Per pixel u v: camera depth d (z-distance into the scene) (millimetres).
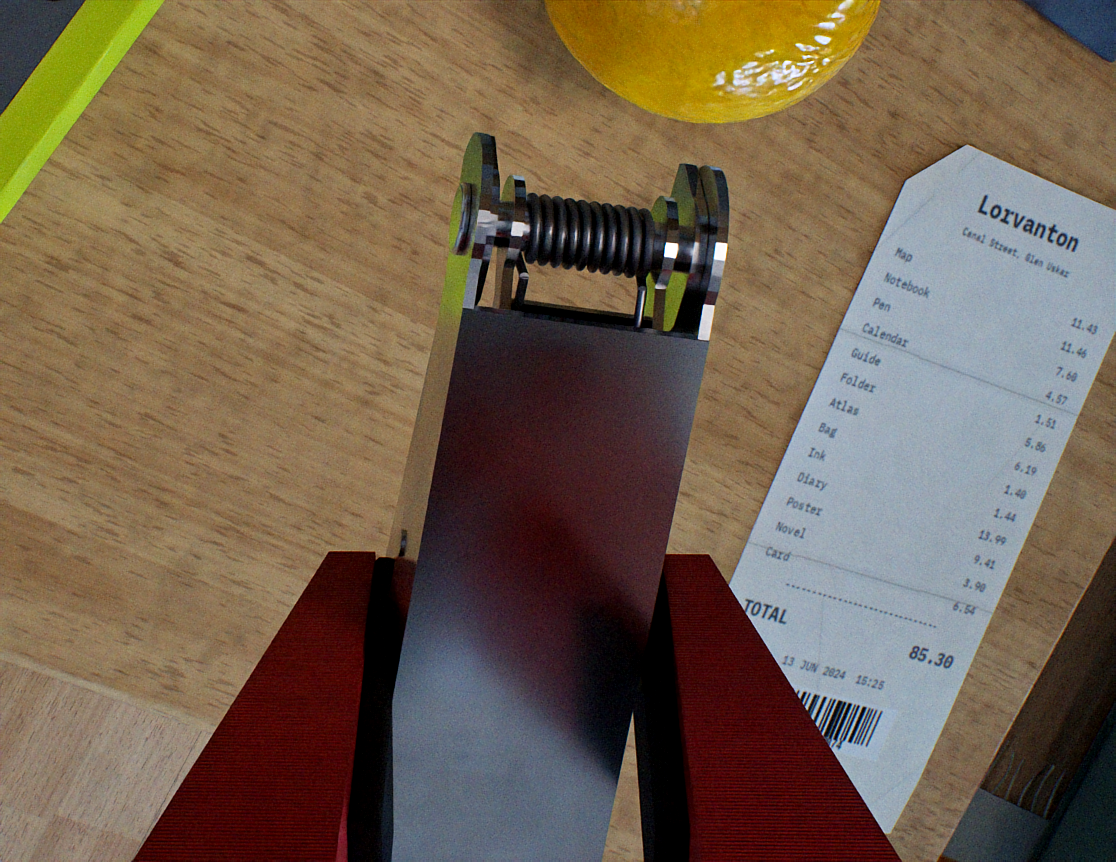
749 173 536
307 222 489
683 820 150
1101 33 562
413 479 166
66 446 478
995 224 572
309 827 144
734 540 563
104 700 1515
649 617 163
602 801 166
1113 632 1920
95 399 478
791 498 567
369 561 177
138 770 1540
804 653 582
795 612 577
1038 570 612
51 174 460
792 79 453
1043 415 597
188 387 486
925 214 562
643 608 162
